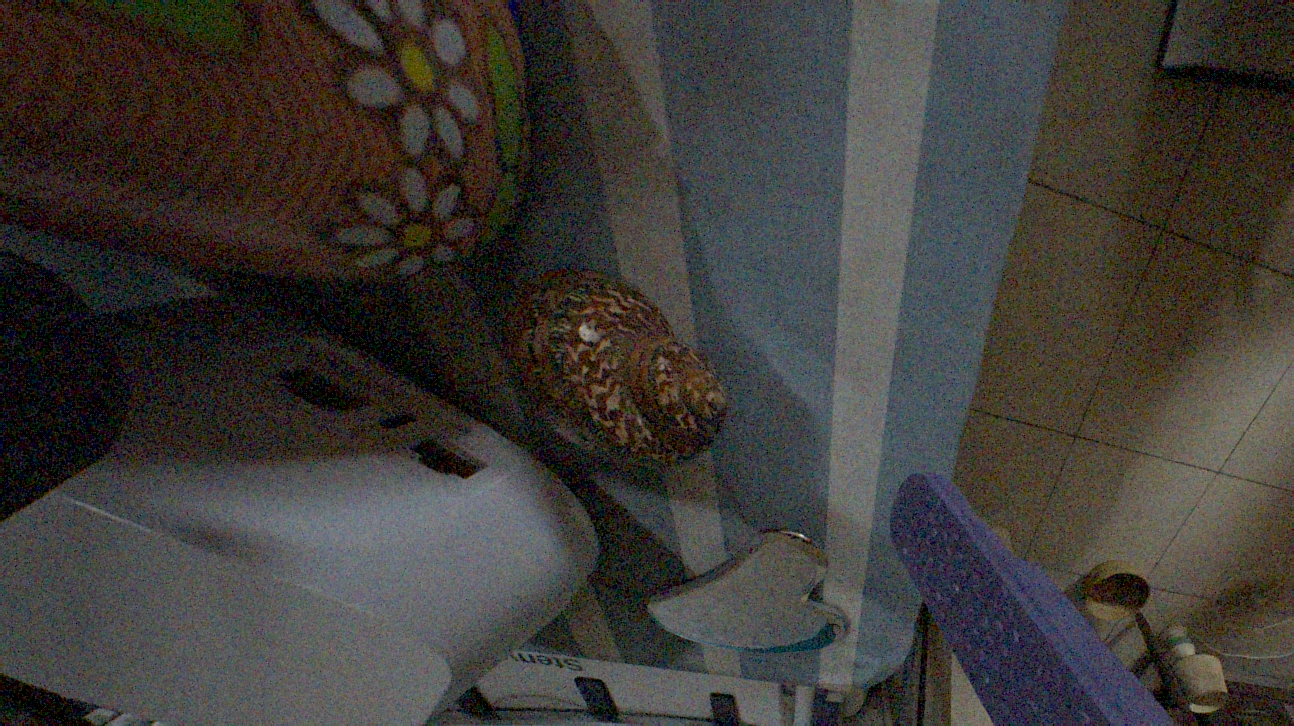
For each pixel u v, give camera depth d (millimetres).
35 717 861
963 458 1085
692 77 87
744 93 88
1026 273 842
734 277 108
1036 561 1304
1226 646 1584
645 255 105
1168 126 718
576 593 173
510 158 84
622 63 85
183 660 97
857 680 214
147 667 98
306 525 89
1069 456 1090
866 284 110
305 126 59
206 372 89
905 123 92
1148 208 784
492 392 124
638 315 103
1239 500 1185
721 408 107
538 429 131
